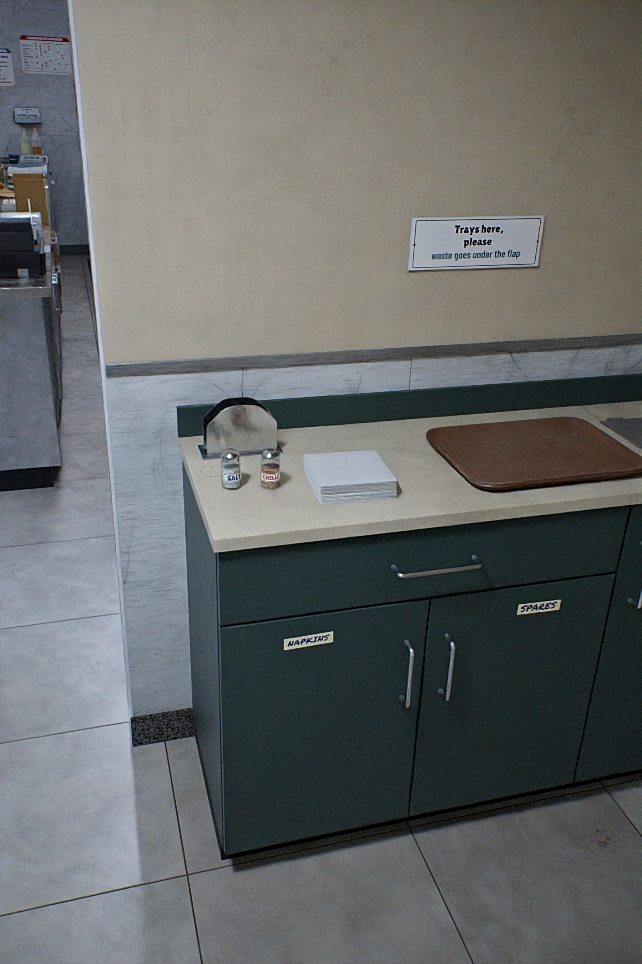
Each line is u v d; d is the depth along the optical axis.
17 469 3.746
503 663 1.938
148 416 1.995
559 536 1.823
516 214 2.034
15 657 2.729
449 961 1.842
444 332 2.114
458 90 1.874
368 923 1.917
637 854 2.111
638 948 1.885
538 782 2.147
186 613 2.256
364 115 1.842
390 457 1.942
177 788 2.255
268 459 1.742
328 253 1.948
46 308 4.295
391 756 1.965
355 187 1.901
